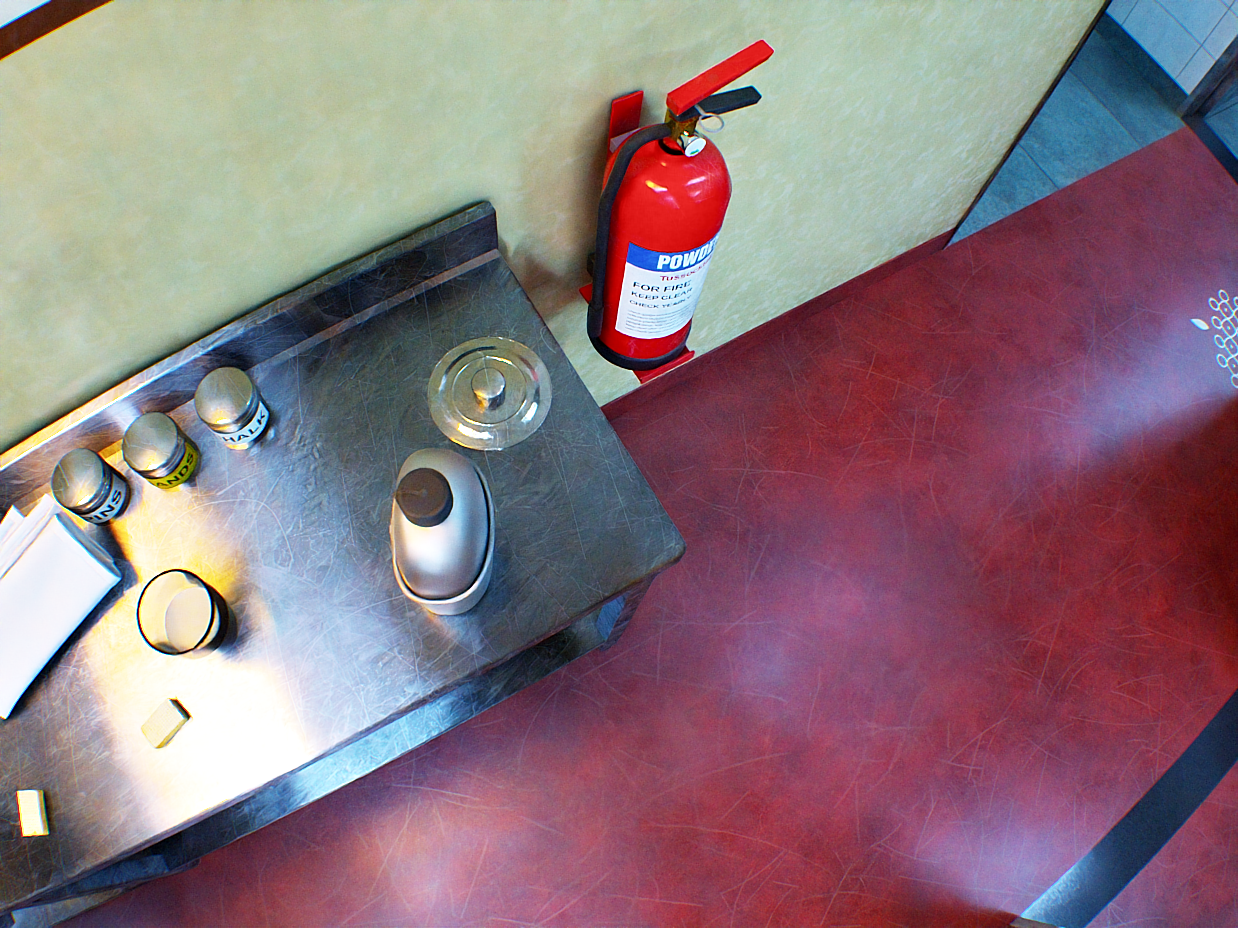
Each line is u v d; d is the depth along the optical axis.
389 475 0.867
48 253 0.605
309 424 0.881
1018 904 1.494
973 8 1.072
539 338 0.939
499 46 0.719
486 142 0.835
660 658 1.655
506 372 0.915
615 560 0.853
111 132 0.549
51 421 0.786
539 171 0.930
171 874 1.305
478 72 0.736
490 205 0.907
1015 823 1.562
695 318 1.596
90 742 0.732
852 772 1.591
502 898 1.456
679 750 1.590
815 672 1.665
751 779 1.576
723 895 1.486
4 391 0.700
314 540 0.835
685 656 1.660
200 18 0.514
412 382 0.908
